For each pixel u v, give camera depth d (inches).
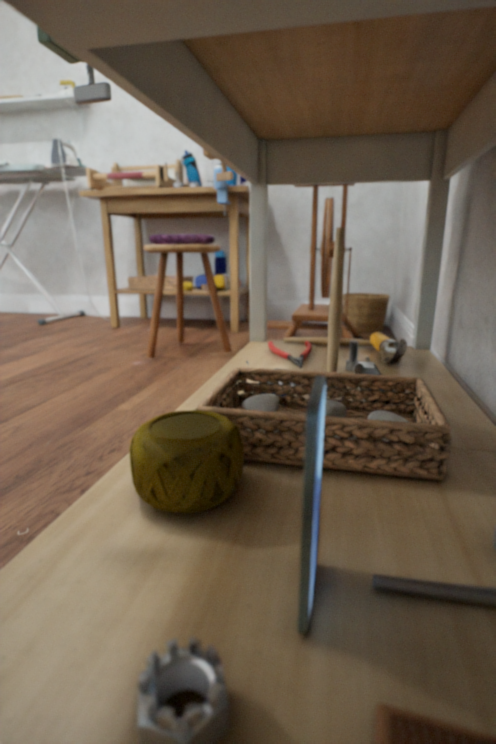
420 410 23.09
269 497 17.29
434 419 19.48
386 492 17.65
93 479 31.15
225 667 10.15
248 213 92.04
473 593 11.83
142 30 12.47
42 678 9.88
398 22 20.74
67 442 37.23
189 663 9.38
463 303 39.63
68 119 101.27
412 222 74.30
